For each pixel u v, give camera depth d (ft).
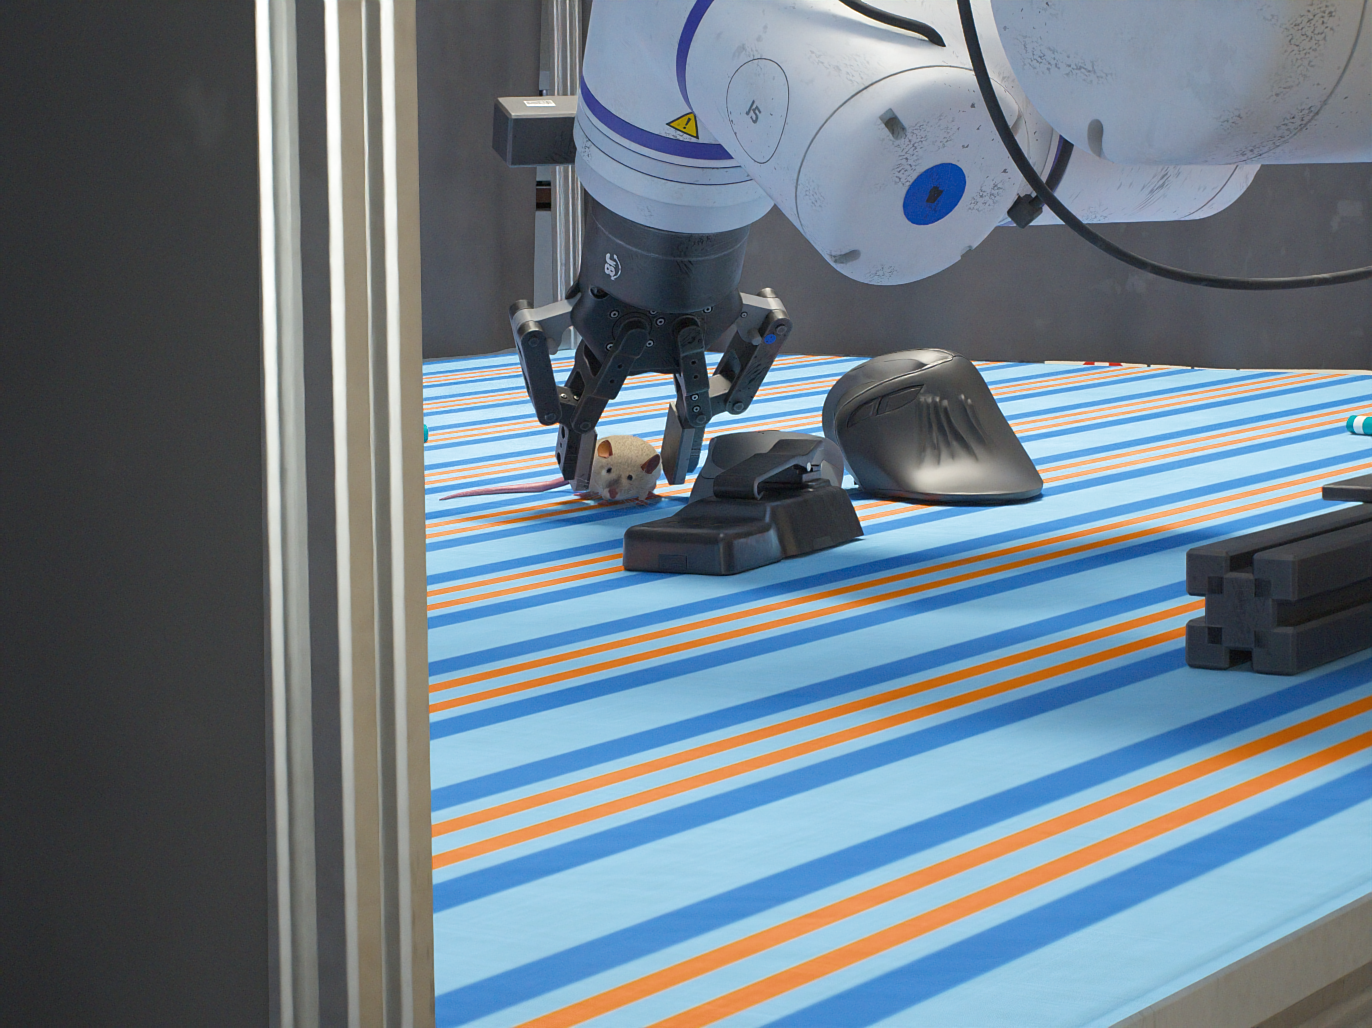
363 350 1.578
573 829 2.939
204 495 1.527
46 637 1.572
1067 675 3.717
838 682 3.687
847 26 4.513
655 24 4.747
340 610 1.580
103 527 1.549
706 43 4.641
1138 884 2.707
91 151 1.533
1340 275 4.429
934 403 5.427
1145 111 3.699
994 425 5.450
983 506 5.326
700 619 4.160
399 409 1.604
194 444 1.526
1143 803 3.024
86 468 1.550
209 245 1.515
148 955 1.559
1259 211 8.058
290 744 1.613
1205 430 6.558
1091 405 7.144
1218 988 2.436
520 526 5.127
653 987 2.403
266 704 1.610
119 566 1.547
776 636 4.018
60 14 1.535
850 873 2.758
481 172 8.896
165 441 1.531
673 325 5.257
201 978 1.551
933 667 3.781
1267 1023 2.598
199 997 1.552
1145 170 4.768
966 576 4.522
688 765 3.224
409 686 1.621
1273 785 3.099
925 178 4.485
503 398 7.477
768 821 2.964
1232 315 8.094
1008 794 3.071
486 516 5.261
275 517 1.598
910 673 3.742
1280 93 3.610
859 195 4.445
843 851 2.840
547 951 2.510
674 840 2.891
